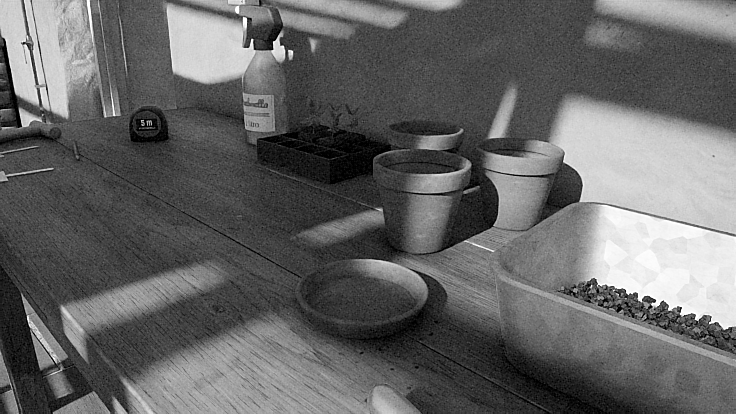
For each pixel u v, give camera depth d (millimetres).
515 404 372
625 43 649
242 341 436
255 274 545
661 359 316
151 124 1051
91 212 697
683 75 613
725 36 574
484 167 643
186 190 787
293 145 932
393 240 604
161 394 374
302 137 924
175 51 1460
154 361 408
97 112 2337
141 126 1046
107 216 685
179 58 1454
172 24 1438
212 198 757
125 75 2329
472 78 816
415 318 457
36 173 853
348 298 491
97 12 2176
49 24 2169
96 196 755
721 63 583
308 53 1069
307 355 420
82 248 594
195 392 377
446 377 398
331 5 990
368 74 966
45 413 1275
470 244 626
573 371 365
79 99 2270
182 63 1448
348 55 990
